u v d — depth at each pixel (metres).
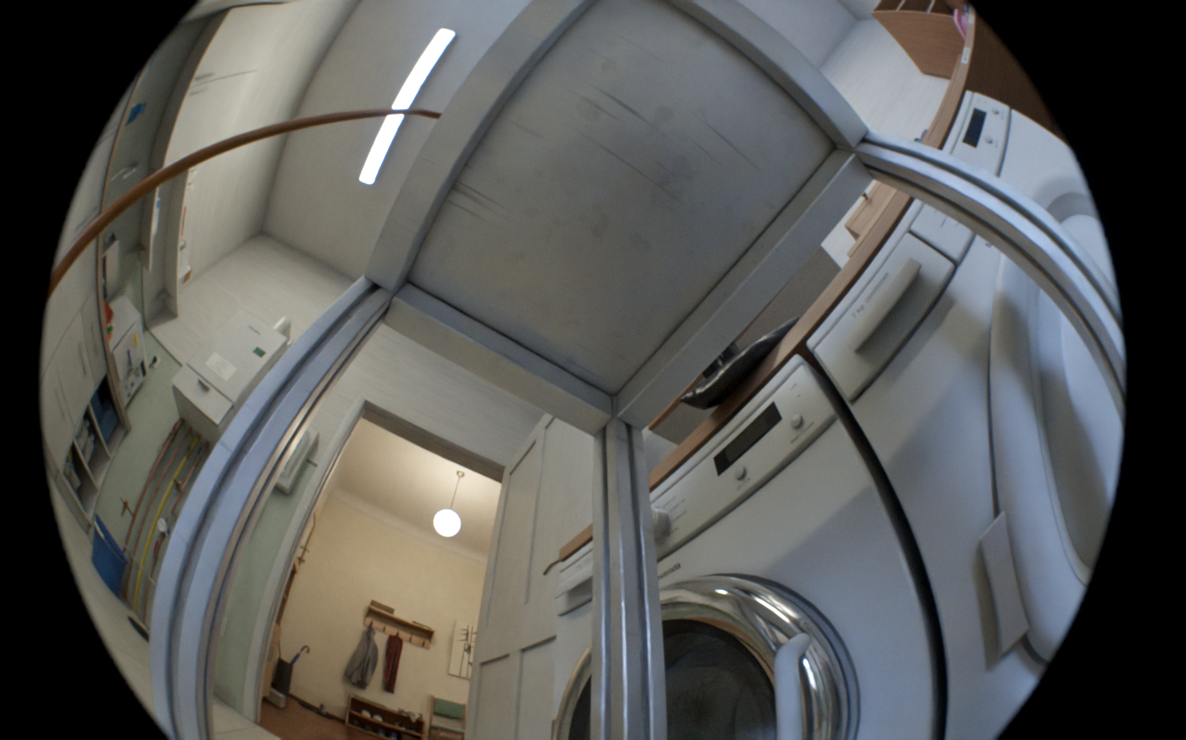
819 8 1.201
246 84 0.800
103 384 0.569
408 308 0.357
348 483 4.370
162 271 1.136
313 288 2.425
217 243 1.763
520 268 0.374
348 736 1.511
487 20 1.606
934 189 0.157
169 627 0.051
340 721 2.214
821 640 0.226
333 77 1.688
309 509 1.483
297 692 2.150
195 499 0.119
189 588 0.083
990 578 0.102
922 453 0.241
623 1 0.205
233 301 1.832
